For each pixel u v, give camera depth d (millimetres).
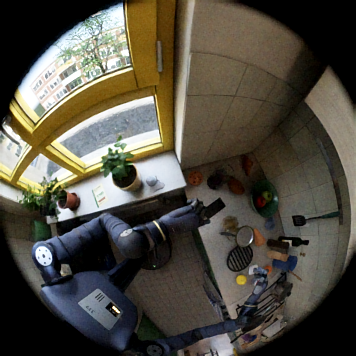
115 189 488
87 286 146
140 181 448
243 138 481
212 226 542
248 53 101
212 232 532
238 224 549
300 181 384
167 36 97
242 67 138
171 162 551
